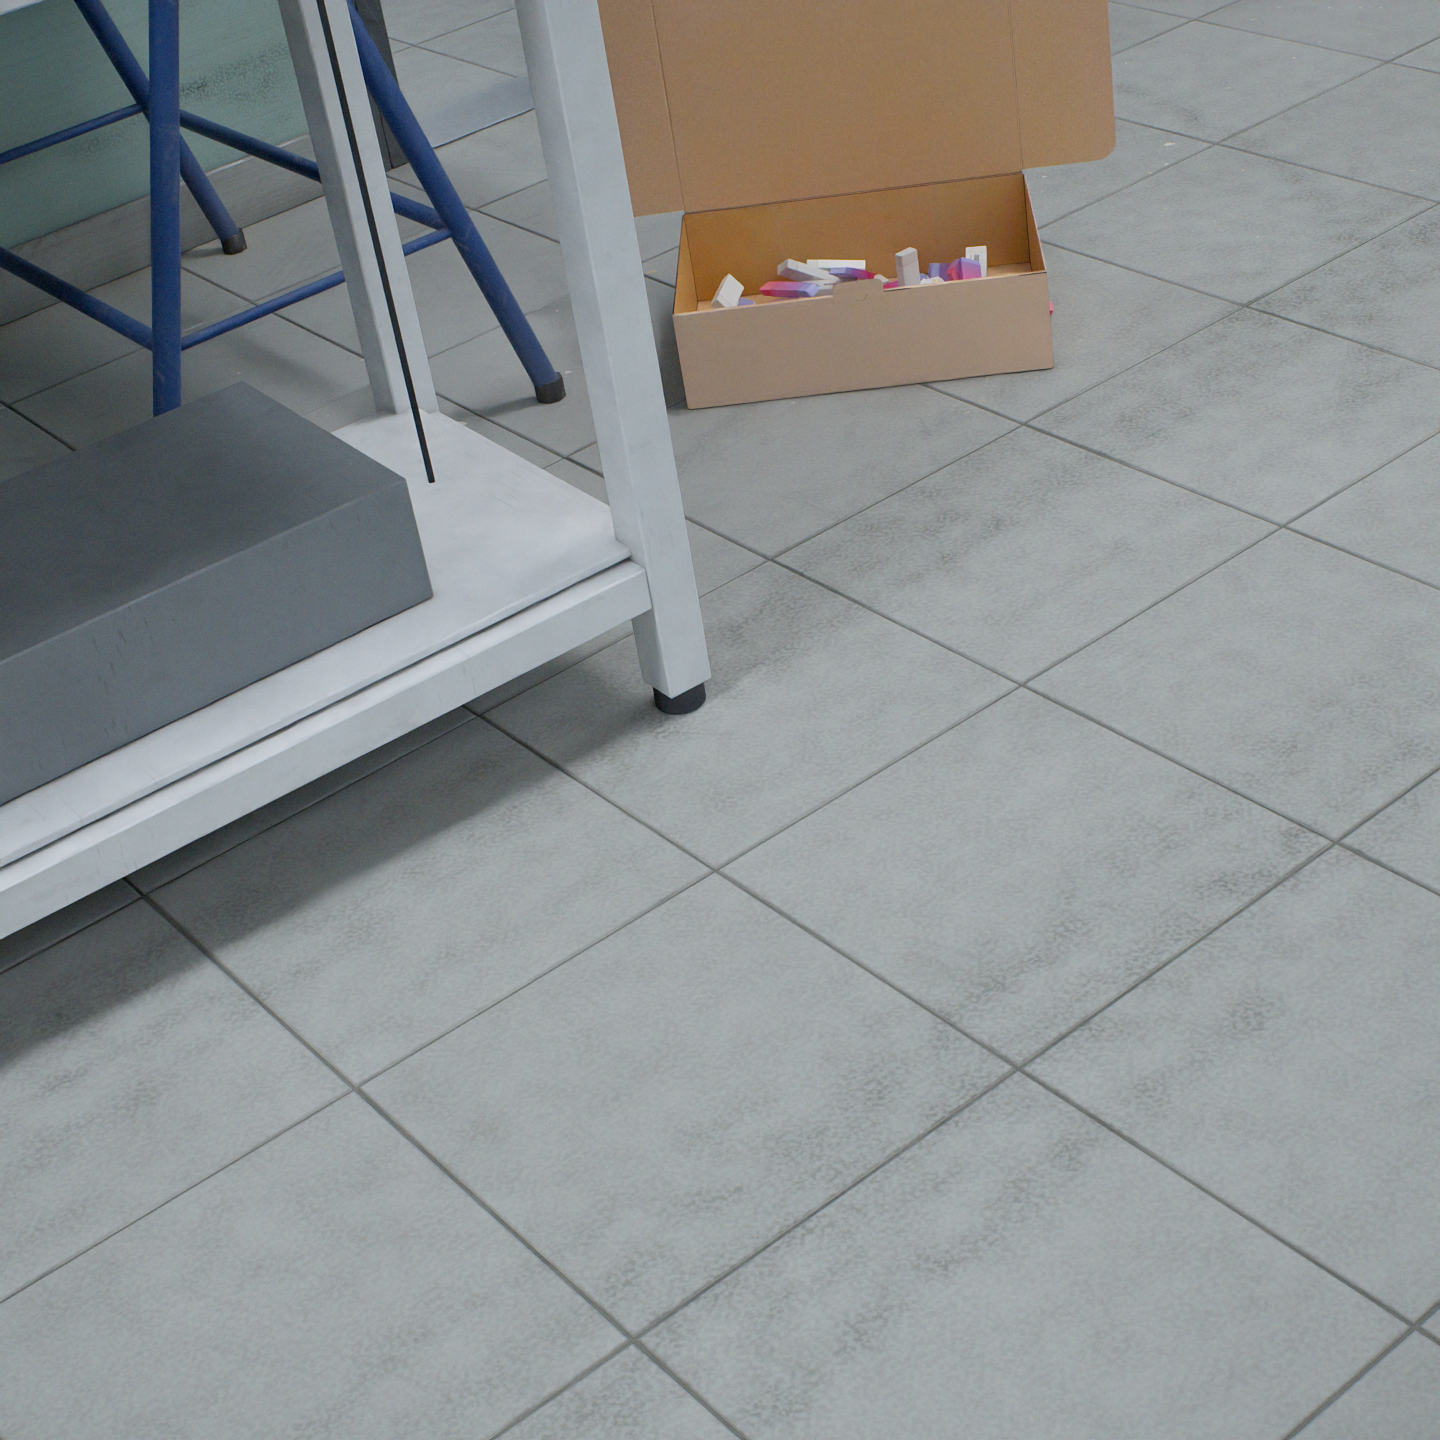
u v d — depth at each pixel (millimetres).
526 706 1900
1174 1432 1240
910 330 2239
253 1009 1634
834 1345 1320
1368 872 1591
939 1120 1455
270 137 2842
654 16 2326
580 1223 1424
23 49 2611
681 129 2390
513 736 1869
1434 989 1489
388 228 1950
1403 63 2794
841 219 2440
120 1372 1374
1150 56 2922
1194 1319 1300
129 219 2758
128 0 2666
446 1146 1495
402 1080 1552
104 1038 1629
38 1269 1453
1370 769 1683
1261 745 1724
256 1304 1405
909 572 1990
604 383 1700
